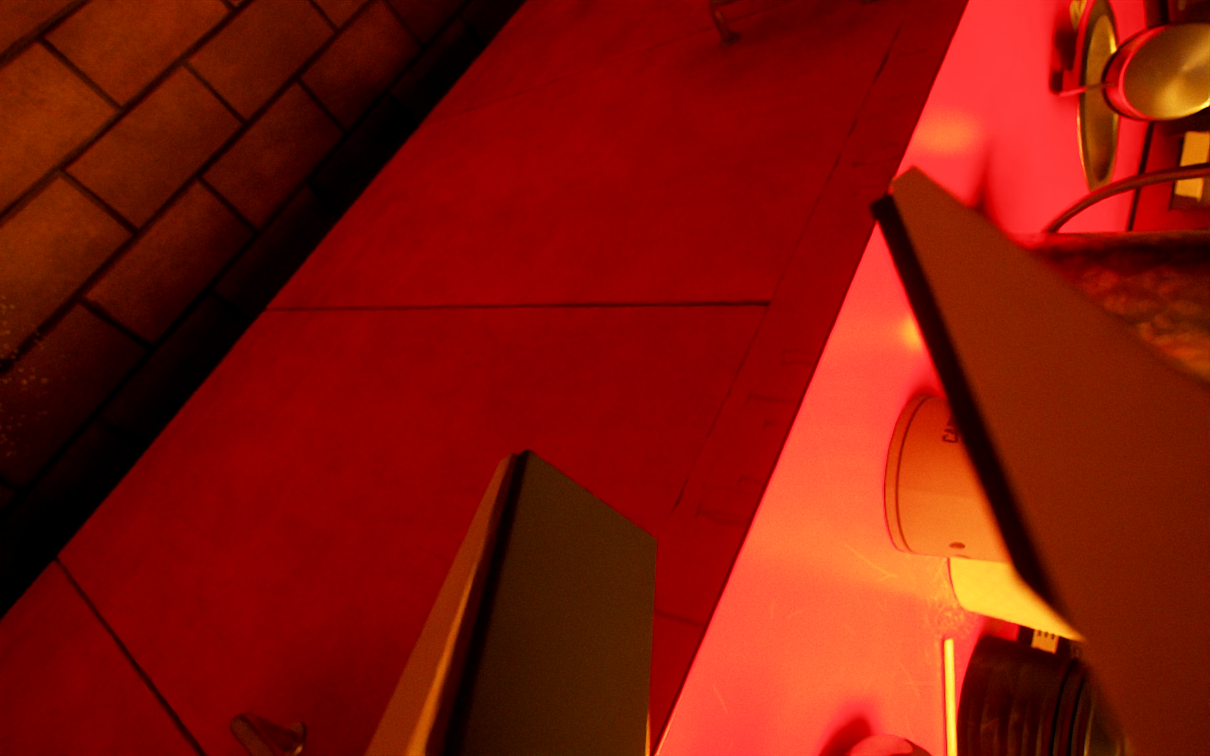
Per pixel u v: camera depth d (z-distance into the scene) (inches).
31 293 31.66
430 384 21.01
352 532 18.45
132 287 34.34
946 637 17.62
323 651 16.11
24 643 25.60
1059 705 17.50
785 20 23.14
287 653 16.79
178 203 35.56
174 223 35.48
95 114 32.98
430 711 2.10
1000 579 16.66
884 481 14.47
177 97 35.29
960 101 16.51
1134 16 30.41
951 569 17.43
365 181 42.57
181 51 35.32
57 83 31.96
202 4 35.88
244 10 37.28
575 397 16.81
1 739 21.97
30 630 26.04
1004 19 18.45
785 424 11.86
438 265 26.22
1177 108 19.60
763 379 12.75
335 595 17.17
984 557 13.95
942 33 16.36
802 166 17.57
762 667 11.43
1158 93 19.68
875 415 14.00
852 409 13.26
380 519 18.11
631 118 24.95
